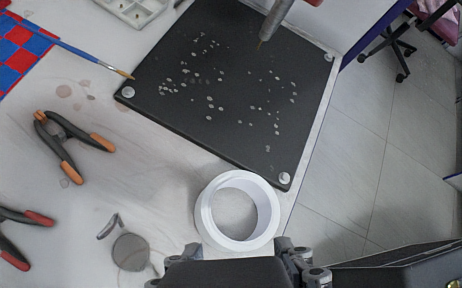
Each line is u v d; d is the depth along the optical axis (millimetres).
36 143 359
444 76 2086
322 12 525
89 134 370
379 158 1561
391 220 1433
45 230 326
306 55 532
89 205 351
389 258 1043
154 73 430
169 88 427
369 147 1569
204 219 340
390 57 1942
